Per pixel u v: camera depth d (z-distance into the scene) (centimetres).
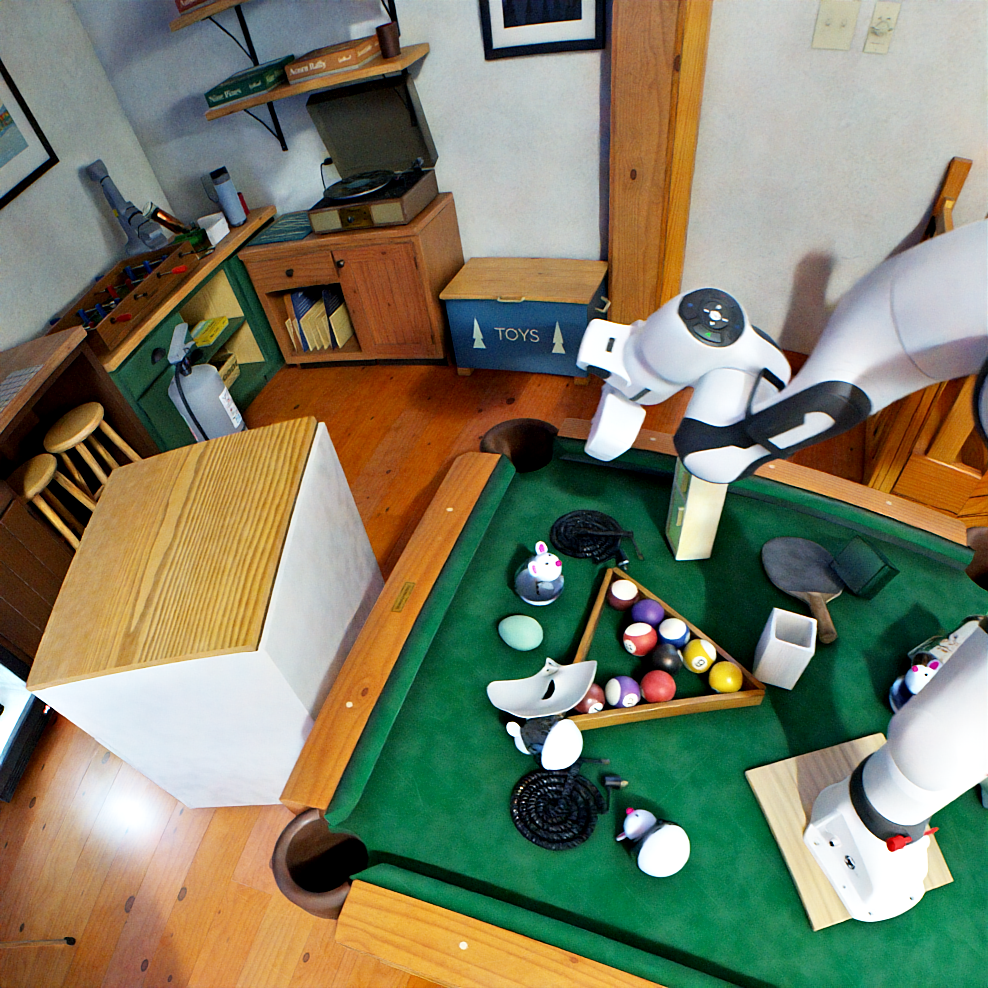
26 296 144.9
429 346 192.3
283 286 175.6
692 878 84.3
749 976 80.6
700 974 78.7
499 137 118.0
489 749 93.8
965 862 74.5
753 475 86.0
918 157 79.2
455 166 132.2
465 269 166.2
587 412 187.5
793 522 87.6
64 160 118.8
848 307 28.3
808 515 87.1
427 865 93.3
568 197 134.0
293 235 153.9
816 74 71.3
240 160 140.1
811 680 83.7
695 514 80.4
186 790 179.2
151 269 153.9
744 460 47.9
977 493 120.3
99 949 195.3
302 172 143.5
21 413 139.5
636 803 87.6
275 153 136.2
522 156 123.0
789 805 81.3
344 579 142.4
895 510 78.7
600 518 94.6
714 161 105.2
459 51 92.3
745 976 80.8
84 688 120.4
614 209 127.6
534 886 89.3
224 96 104.0
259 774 165.4
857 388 32.4
